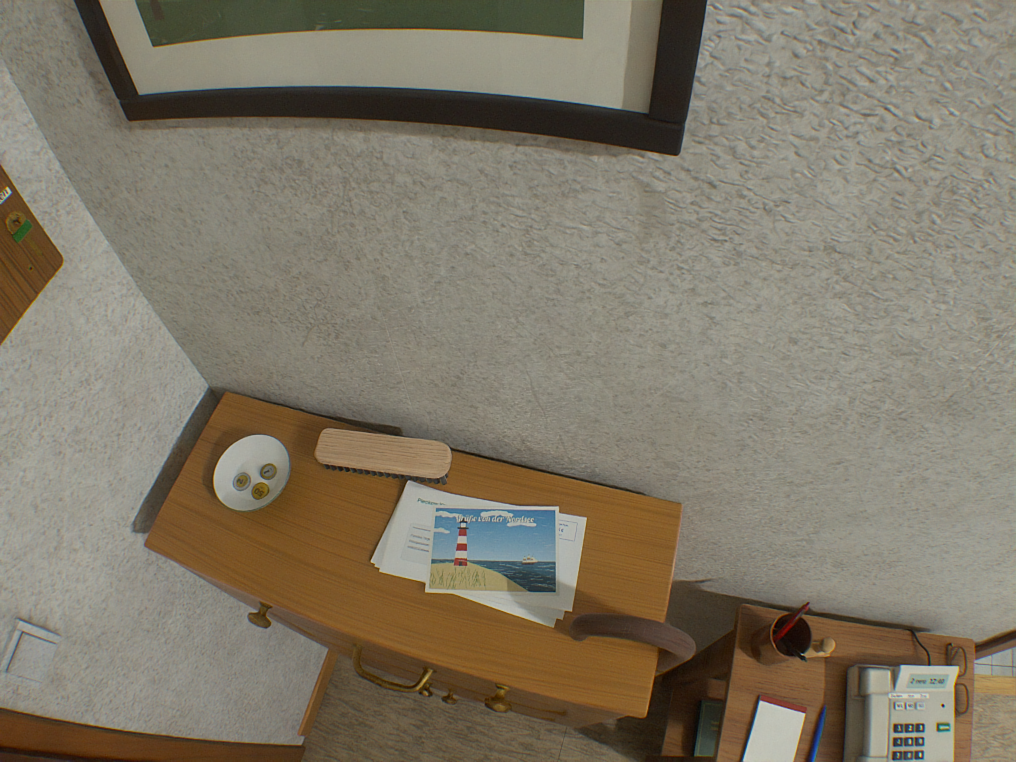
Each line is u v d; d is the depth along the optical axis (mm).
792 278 370
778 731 744
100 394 610
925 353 379
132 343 650
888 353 393
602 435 615
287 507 667
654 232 377
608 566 616
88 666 621
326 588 610
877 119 258
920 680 720
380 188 412
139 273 610
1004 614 740
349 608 597
